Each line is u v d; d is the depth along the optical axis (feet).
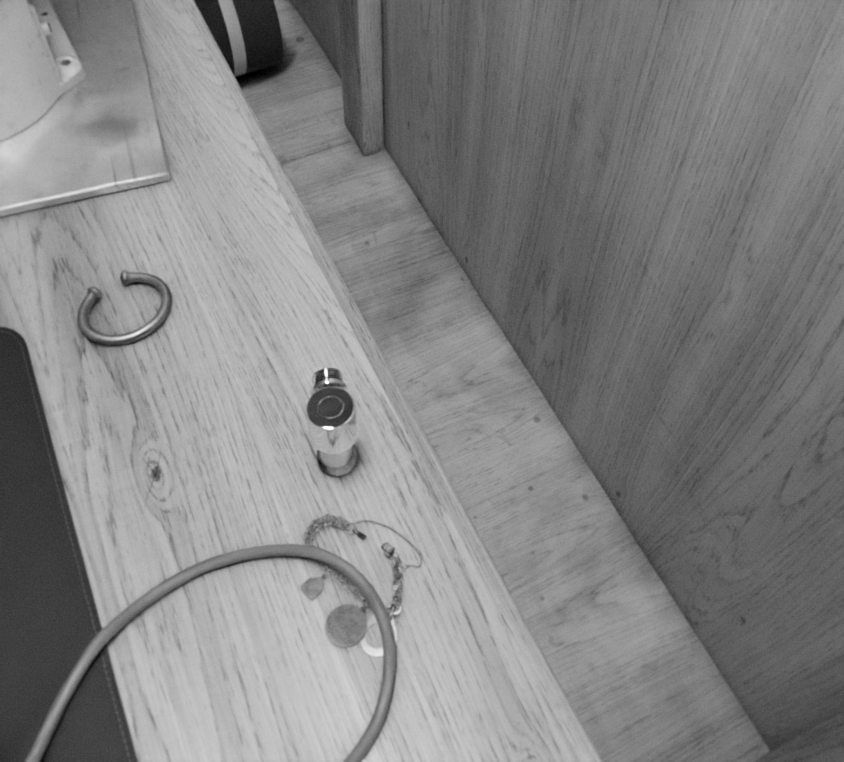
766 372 2.248
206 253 2.325
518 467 3.521
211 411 2.046
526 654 1.748
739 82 1.975
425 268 4.107
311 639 1.750
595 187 2.725
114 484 1.929
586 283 3.002
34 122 2.541
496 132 3.251
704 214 2.262
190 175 2.490
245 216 2.407
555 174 2.938
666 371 2.710
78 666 1.669
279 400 2.070
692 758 2.909
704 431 2.624
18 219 2.371
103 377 2.089
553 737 1.659
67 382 2.077
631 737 2.942
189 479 1.943
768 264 2.098
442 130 3.740
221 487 1.935
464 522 1.908
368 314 3.939
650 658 3.098
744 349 2.302
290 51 5.008
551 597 3.215
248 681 1.698
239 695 1.682
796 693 2.643
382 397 2.086
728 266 2.244
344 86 4.416
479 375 3.771
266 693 1.686
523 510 3.413
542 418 3.658
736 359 2.350
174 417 2.033
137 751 1.617
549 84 2.768
